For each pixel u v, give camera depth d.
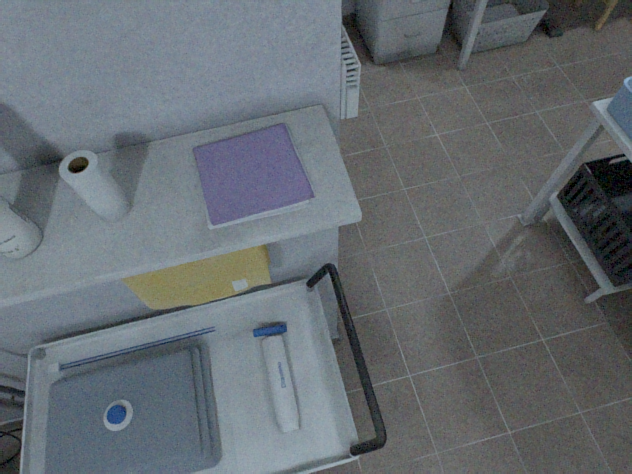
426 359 1.952
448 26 3.037
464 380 1.901
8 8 0.462
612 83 2.698
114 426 0.976
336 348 1.997
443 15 2.656
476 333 1.997
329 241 1.119
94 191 0.540
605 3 2.811
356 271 2.177
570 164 1.824
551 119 2.584
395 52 2.813
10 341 1.173
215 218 0.583
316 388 1.095
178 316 1.200
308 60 0.615
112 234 0.594
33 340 1.203
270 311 1.199
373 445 0.923
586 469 1.716
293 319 1.185
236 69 0.598
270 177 0.613
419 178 2.429
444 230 2.263
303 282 1.208
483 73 2.798
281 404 1.030
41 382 1.138
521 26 2.767
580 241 1.973
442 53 2.908
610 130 1.534
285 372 1.072
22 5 0.463
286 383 1.057
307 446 1.032
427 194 2.375
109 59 0.540
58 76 0.543
